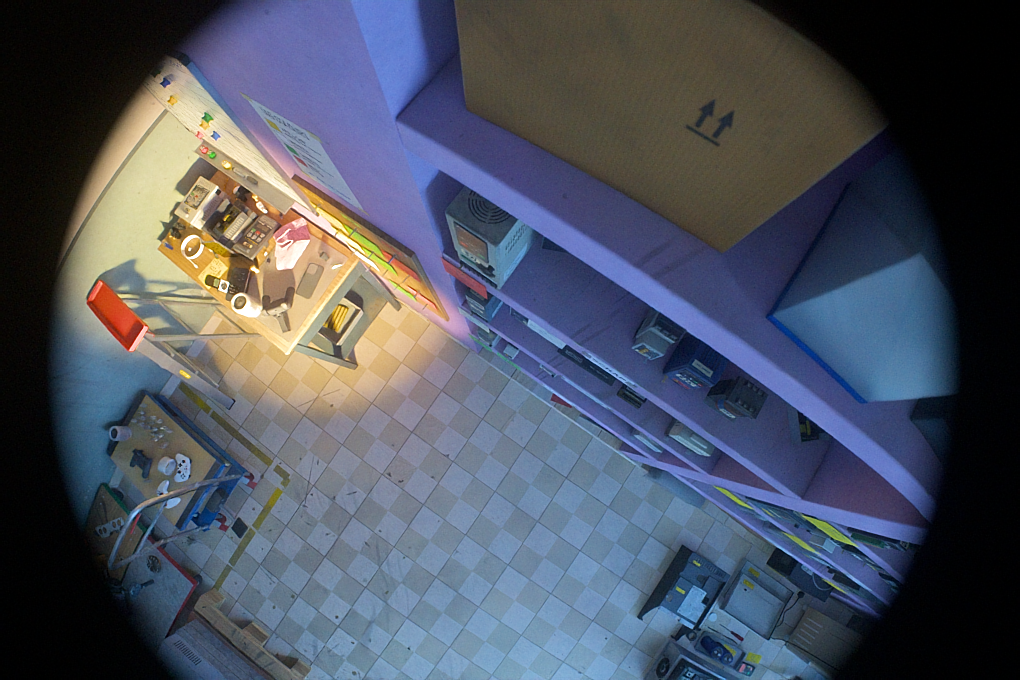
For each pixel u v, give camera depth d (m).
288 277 1.666
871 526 0.661
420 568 2.265
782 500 0.932
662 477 2.064
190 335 1.793
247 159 1.237
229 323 2.453
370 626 2.215
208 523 2.150
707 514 2.299
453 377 2.416
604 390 1.280
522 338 1.301
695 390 0.851
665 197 0.422
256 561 2.257
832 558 1.206
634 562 2.276
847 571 1.199
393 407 2.389
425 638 2.209
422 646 2.203
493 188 0.482
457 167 0.488
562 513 2.313
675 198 0.414
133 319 1.512
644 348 0.779
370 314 2.242
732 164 0.331
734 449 0.834
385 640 2.205
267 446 2.352
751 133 0.292
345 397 2.395
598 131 0.389
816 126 0.251
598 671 2.187
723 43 0.240
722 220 0.401
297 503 2.308
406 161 0.561
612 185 0.454
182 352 2.295
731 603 2.200
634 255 0.450
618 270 0.472
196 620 2.058
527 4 0.295
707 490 1.675
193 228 1.698
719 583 2.138
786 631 2.211
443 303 1.491
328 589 2.242
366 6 0.326
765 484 0.971
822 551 1.210
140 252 1.675
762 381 0.482
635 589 2.255
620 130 0.372
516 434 2.373
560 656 2.200
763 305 0.443
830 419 0.447
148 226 1.640
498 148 0.467
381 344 2.440
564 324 0.868
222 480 2.019
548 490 2.330
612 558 2.279
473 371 2.422
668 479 2.063
